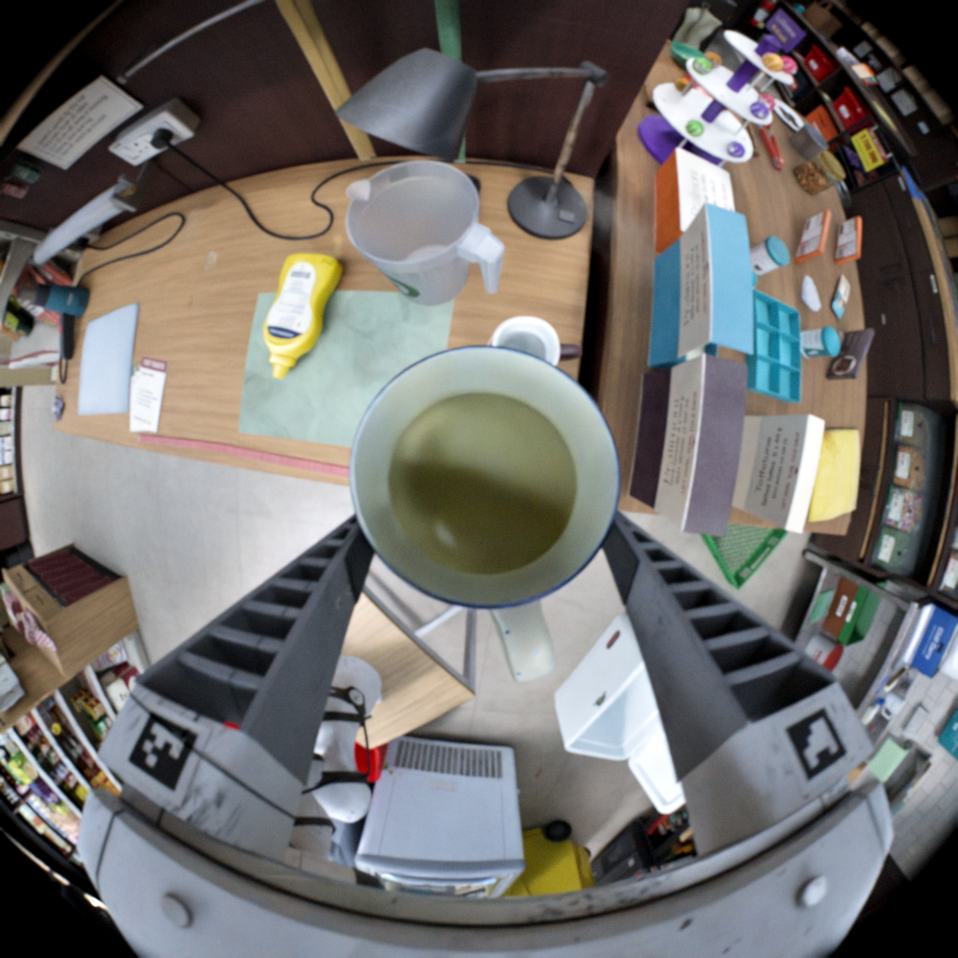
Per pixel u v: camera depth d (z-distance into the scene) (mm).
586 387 567
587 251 483
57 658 741
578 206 454
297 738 57
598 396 491
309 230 474
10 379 750
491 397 168
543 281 492
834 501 474
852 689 1027
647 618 90
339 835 859
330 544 104
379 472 129
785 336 430
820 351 404
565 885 1177
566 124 342
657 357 431
